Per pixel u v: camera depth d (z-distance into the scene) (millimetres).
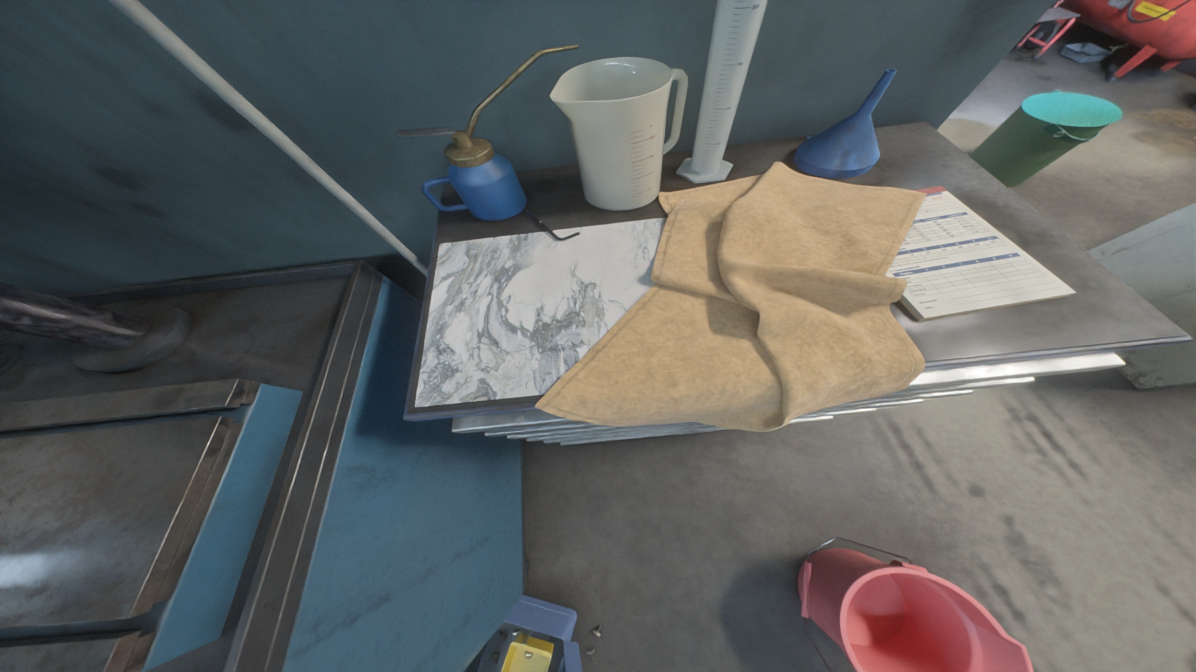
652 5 348
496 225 453
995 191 411
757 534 967
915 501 976
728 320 345
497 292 392
